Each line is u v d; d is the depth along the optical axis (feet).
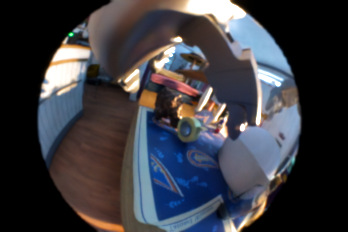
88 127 2.586
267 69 2.221
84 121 2.643
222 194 0.272
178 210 0.182
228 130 0.187
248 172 0.235
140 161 0.335
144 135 0.492
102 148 2.340
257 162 0.203
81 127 2.307
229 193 0.276
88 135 2.317
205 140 0.747
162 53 0.257
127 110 5.269
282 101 0.183
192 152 0.532
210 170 0.432
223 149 0.530
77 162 1.228
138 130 0.505
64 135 1.324
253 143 0.311
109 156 2.272
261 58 2.138
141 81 6.347
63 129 1.271
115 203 1.061
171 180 0.308
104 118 3.618
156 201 0.200
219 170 0.451
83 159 1.491
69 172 0.715
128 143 0.389
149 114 0.734
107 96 5.611
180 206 0.201
